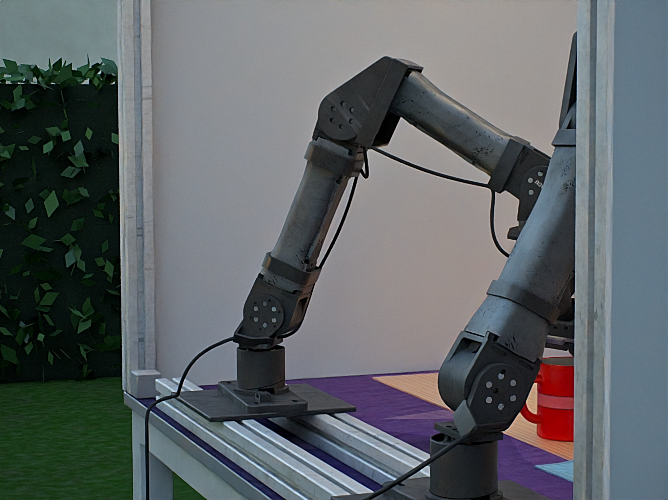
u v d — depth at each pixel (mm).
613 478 968
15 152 7564
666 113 962
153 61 2271
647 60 954
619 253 958
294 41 2344
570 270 1382
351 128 1851
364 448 1726
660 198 965
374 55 2391
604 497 972
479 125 1828
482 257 2481
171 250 2302
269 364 1922
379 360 2432
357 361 2419
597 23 962
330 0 2359
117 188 7756
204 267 2322
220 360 2341
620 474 970
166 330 2309
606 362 965
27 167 7590
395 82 1830
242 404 1883
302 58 2351
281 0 2332
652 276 967
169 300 2307
